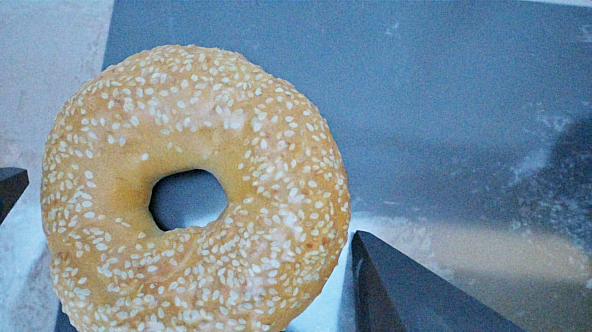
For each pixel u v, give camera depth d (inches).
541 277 5.21
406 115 5.51
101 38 5.61
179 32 5.64
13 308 5.06
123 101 4.35
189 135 4.45
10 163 5.33
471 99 5.55
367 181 5.36
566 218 5.33
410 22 5.71
